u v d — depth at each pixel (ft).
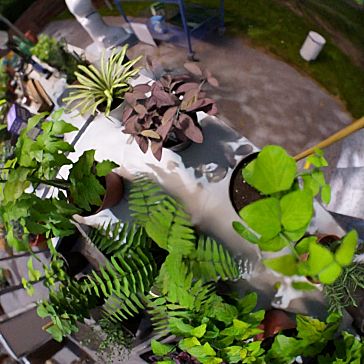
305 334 0.410
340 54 3.178
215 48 4.006
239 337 0.507
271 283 0.975
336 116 3.047
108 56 2.266
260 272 1.012
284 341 0.444
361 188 1.527
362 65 2.909
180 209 1.202
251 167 0.575
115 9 5.830
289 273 0.295
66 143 0.679
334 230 0.928
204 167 1.217
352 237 0.212
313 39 2.599
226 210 1.140
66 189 0.789
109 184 1.012
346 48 3.132
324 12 3.529
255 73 3.653
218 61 3.905
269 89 3.518
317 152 0.408
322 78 3.252
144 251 0.789
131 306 0.646
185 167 1.243
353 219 1.162
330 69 3.220
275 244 0.508
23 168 0.446
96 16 1.630
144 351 0.845
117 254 0.727
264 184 0.421
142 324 1.073
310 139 3.148
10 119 1.091
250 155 0.860
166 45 4.360
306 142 3.161
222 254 0.568
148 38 4.094
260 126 3.432
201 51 4.068
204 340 0.559
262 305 0.950
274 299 0.940
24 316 2.101
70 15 7.708
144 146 0.790
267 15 3.955
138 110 0.737
